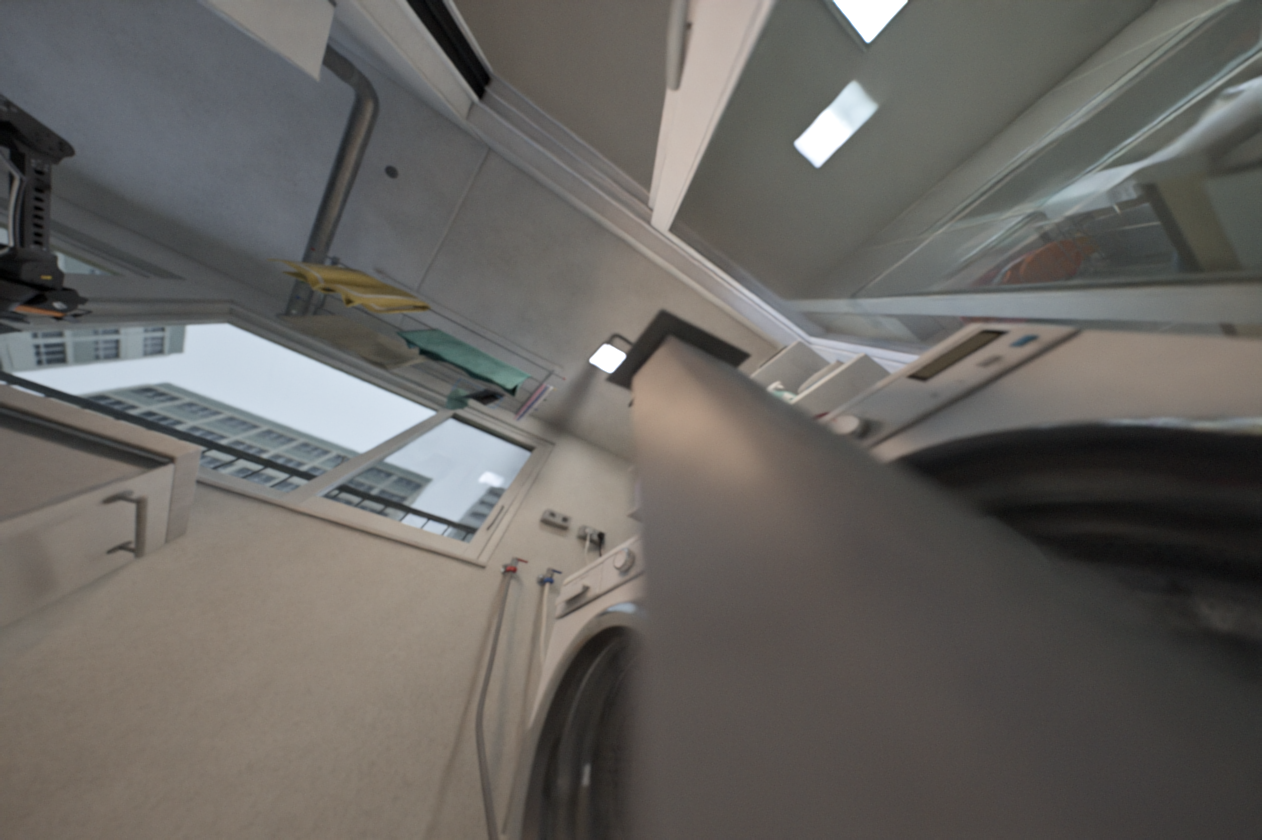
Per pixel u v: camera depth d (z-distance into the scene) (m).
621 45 1.225
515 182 1.475
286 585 0.777
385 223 1.575
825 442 0.096
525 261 1.667
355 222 1.573
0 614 0.517
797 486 0.078
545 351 1.959
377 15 0.766
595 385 2.094
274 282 1.741
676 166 0.744
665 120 0.694
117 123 1.370
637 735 0.072
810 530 0.068
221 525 0.808
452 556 1.055
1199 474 0.209
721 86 0.452
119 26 1.210
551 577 1.129
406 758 0.651
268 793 0.540
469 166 1.442
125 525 0.589
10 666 0.513
